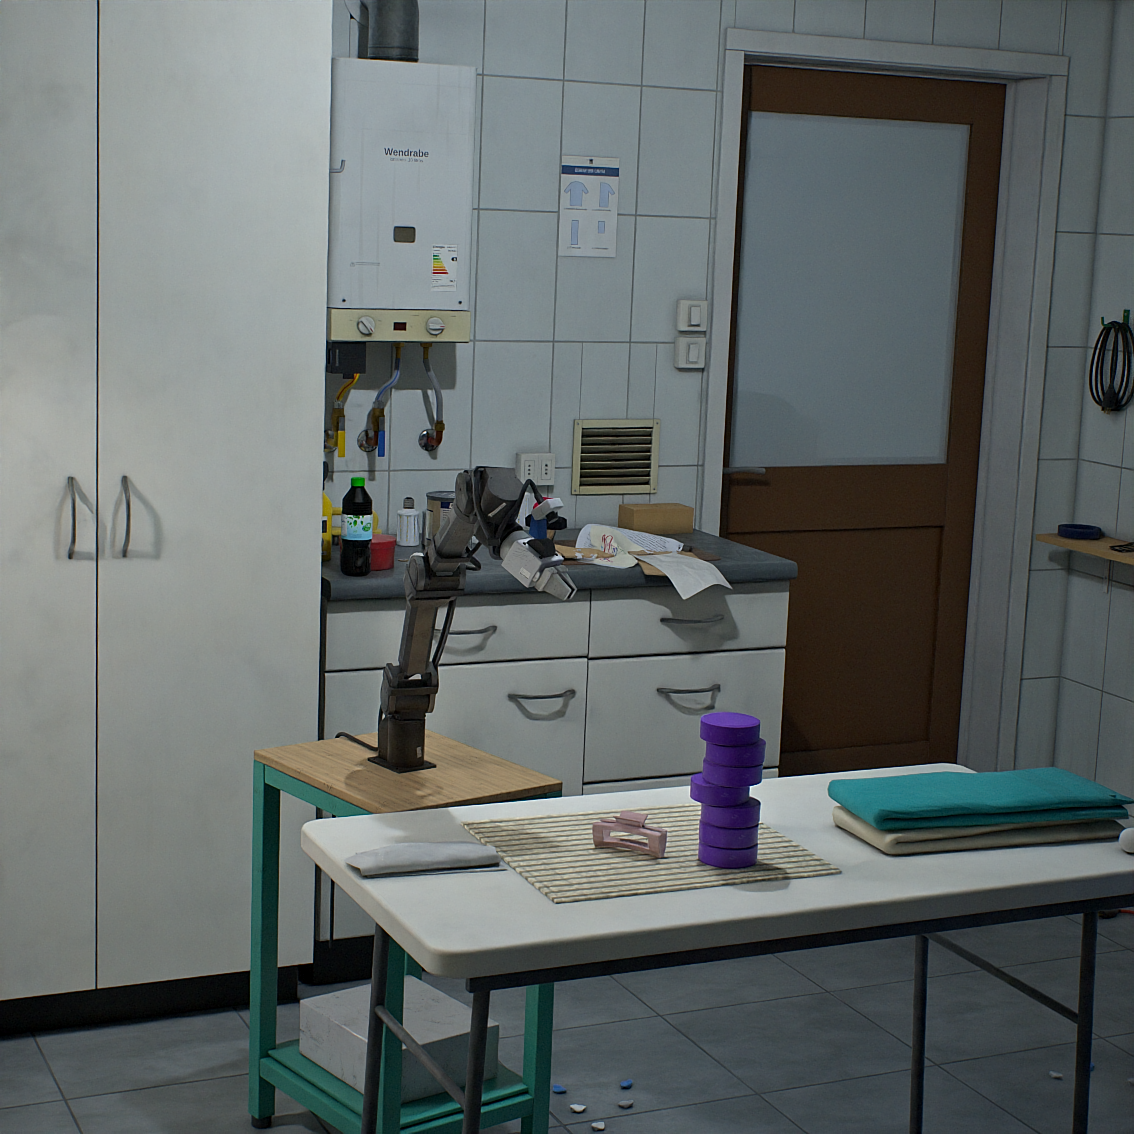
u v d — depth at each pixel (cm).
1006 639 563.8
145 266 391.7
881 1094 401.9
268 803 365.9
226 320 400.0
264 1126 376.3
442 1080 286.4
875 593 564.4
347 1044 359.8
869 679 568.4
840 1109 394.4
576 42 482.6
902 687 573.5
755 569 462.9
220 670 411.4
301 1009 371.4
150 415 396.9
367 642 430.0
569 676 451.1
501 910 276.9
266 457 408.0
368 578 426.4
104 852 407.8
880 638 567.6
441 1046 357.2
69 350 388.5
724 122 500.6
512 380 490.3
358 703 431.5
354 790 344.1
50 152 380.9
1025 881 298.3
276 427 407.8
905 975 465.7
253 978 372.5
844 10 510.6
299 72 397.8
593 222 491.6
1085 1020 316.3
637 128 492.7
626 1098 395.3
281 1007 432.9
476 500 308.2
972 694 577.8
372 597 426.0
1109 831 320.3
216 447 403.4
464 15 470.1
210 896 418.6
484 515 308.8
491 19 473.0
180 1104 384.9
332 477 475.6
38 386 387.2
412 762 357.5
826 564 556.2
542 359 492.6
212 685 411.2
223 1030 419.7
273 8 393.6
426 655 352.2
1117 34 543.4
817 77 528.6
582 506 503.6
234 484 406.2
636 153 493.7
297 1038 417.3
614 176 491.9
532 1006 360.3
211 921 419.6
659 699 461.5
